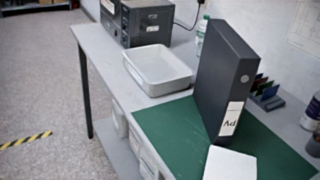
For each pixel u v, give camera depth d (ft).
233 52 2.057
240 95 2.172
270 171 2.340
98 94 7.803
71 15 13.118
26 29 11.194
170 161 2.331
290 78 3.475
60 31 11.338
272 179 2.264
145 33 3.799
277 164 2.419
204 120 2.771
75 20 12.590
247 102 3.241
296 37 3.248
